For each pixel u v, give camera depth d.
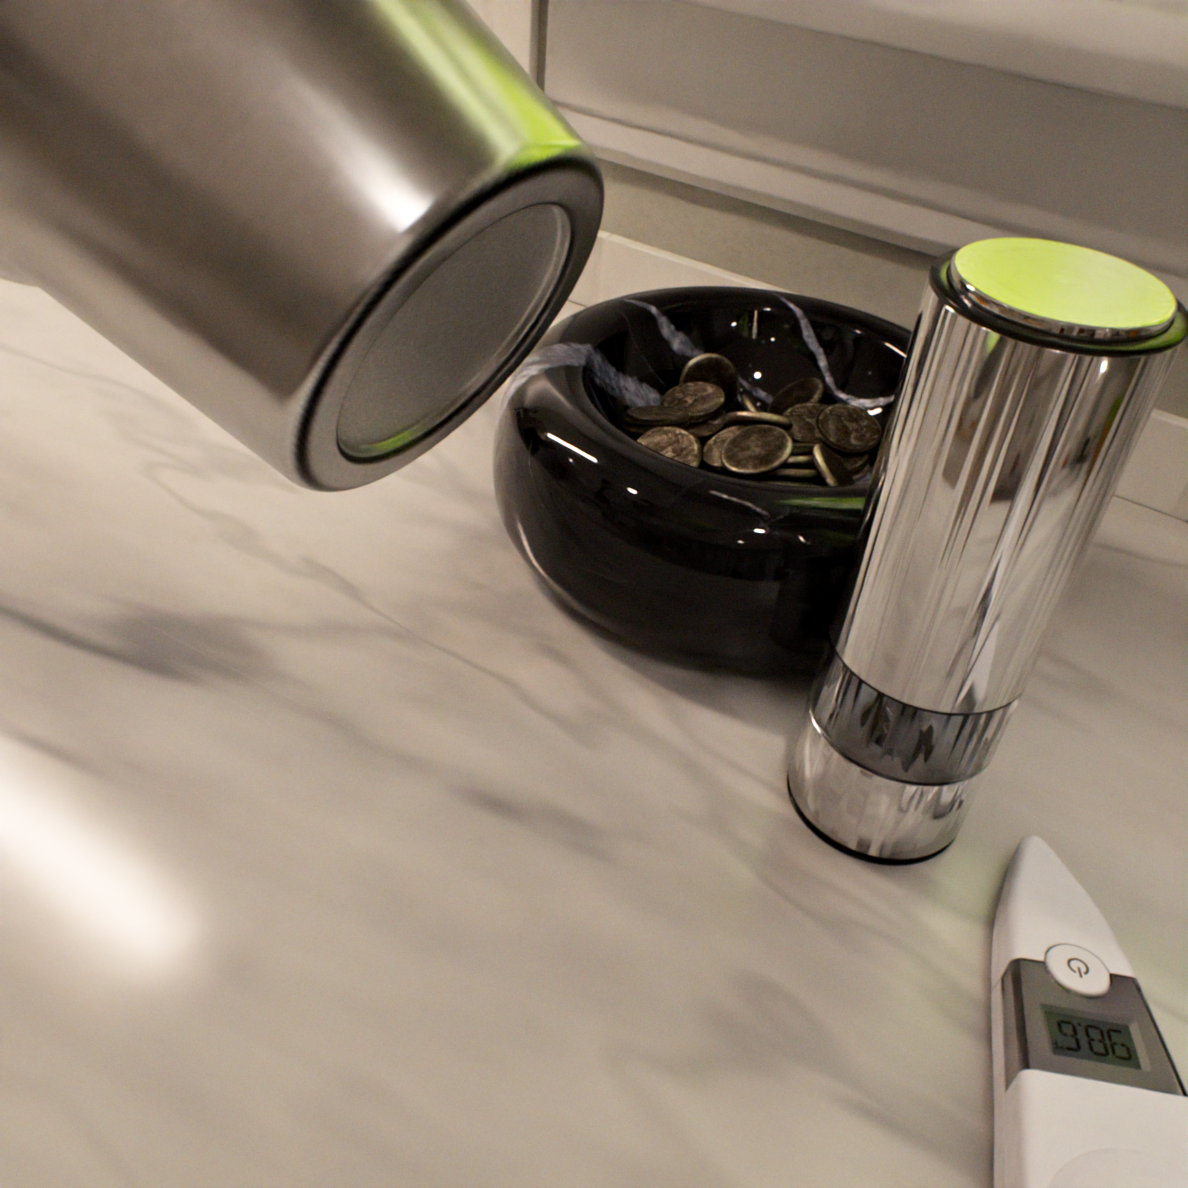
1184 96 0.356
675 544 0.339
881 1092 0.265
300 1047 0.263
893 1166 0.251
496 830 0.317
